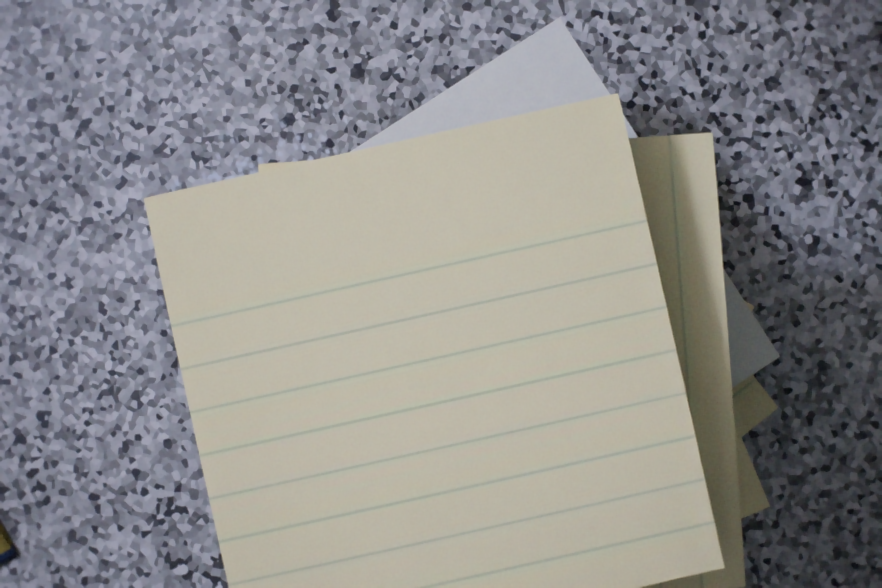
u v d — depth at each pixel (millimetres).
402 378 428
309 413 428
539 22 604
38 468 598
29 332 600
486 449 428
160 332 600
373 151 430
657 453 428
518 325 429
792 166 603
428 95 603
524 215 430
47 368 599
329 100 603
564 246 430
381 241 429
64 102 602
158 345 600
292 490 427
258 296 429
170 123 602
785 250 602
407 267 429
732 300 515
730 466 457
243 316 429
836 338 601
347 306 429
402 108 603
